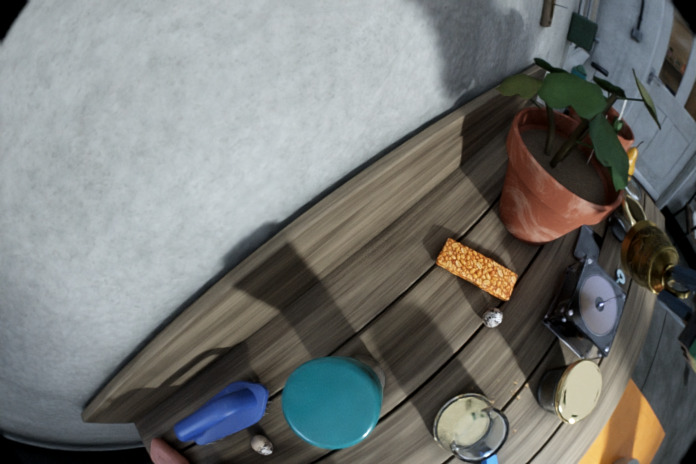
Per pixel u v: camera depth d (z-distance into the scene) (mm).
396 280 336
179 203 158
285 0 102
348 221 288
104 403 169
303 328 323
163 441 235
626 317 224
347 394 129
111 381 181
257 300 273
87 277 121
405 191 333
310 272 313
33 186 56
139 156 113
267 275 253
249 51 117
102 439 241
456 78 268
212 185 170
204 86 115
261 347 317
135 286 167
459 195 385
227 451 241
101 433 229
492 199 372
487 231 349
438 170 360
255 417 238
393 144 288
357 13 135
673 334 536
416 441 231
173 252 181
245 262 234
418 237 361
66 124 60
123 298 162
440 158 335
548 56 423
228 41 104
